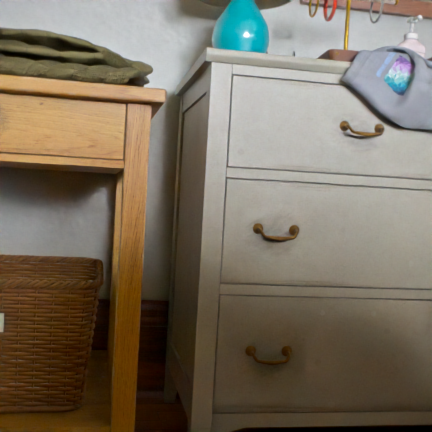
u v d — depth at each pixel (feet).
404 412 4.177
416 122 3.962
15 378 3.676
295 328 3.998
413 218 4.113
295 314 3.993
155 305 5.423
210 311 3.885
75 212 5.288
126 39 5.295
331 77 3.956
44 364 3.700
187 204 4.717
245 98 3.862
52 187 5.242
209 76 3.858
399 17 5.743
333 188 3.999
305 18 5.578
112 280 5.080
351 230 4.036
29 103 3.429
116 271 5.083
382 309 4.104
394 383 4.146
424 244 4.137
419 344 4.166
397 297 4.116
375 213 4.061
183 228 4.871
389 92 3.951
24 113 3.426
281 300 3.971
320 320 4.027
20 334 3.654
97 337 5.309
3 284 3.571
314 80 3.936
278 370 3.991
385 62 3.975
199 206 4.148
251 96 3.869
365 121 4.016
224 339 3.914
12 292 3.602
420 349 4.169
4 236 5.190
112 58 3.780
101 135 3.509
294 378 4.013
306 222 3.976
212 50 3.761
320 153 3.970
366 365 4.102
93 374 4.549
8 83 3.297
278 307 3.970
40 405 3.736
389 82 3.952
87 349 3.787
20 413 3.705
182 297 4.733
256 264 3.929
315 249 3.997
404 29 5.758
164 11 5.343
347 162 4.007
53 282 3.633
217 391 3.922
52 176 5.238
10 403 3.705
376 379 4.120
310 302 4.008
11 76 3.301
